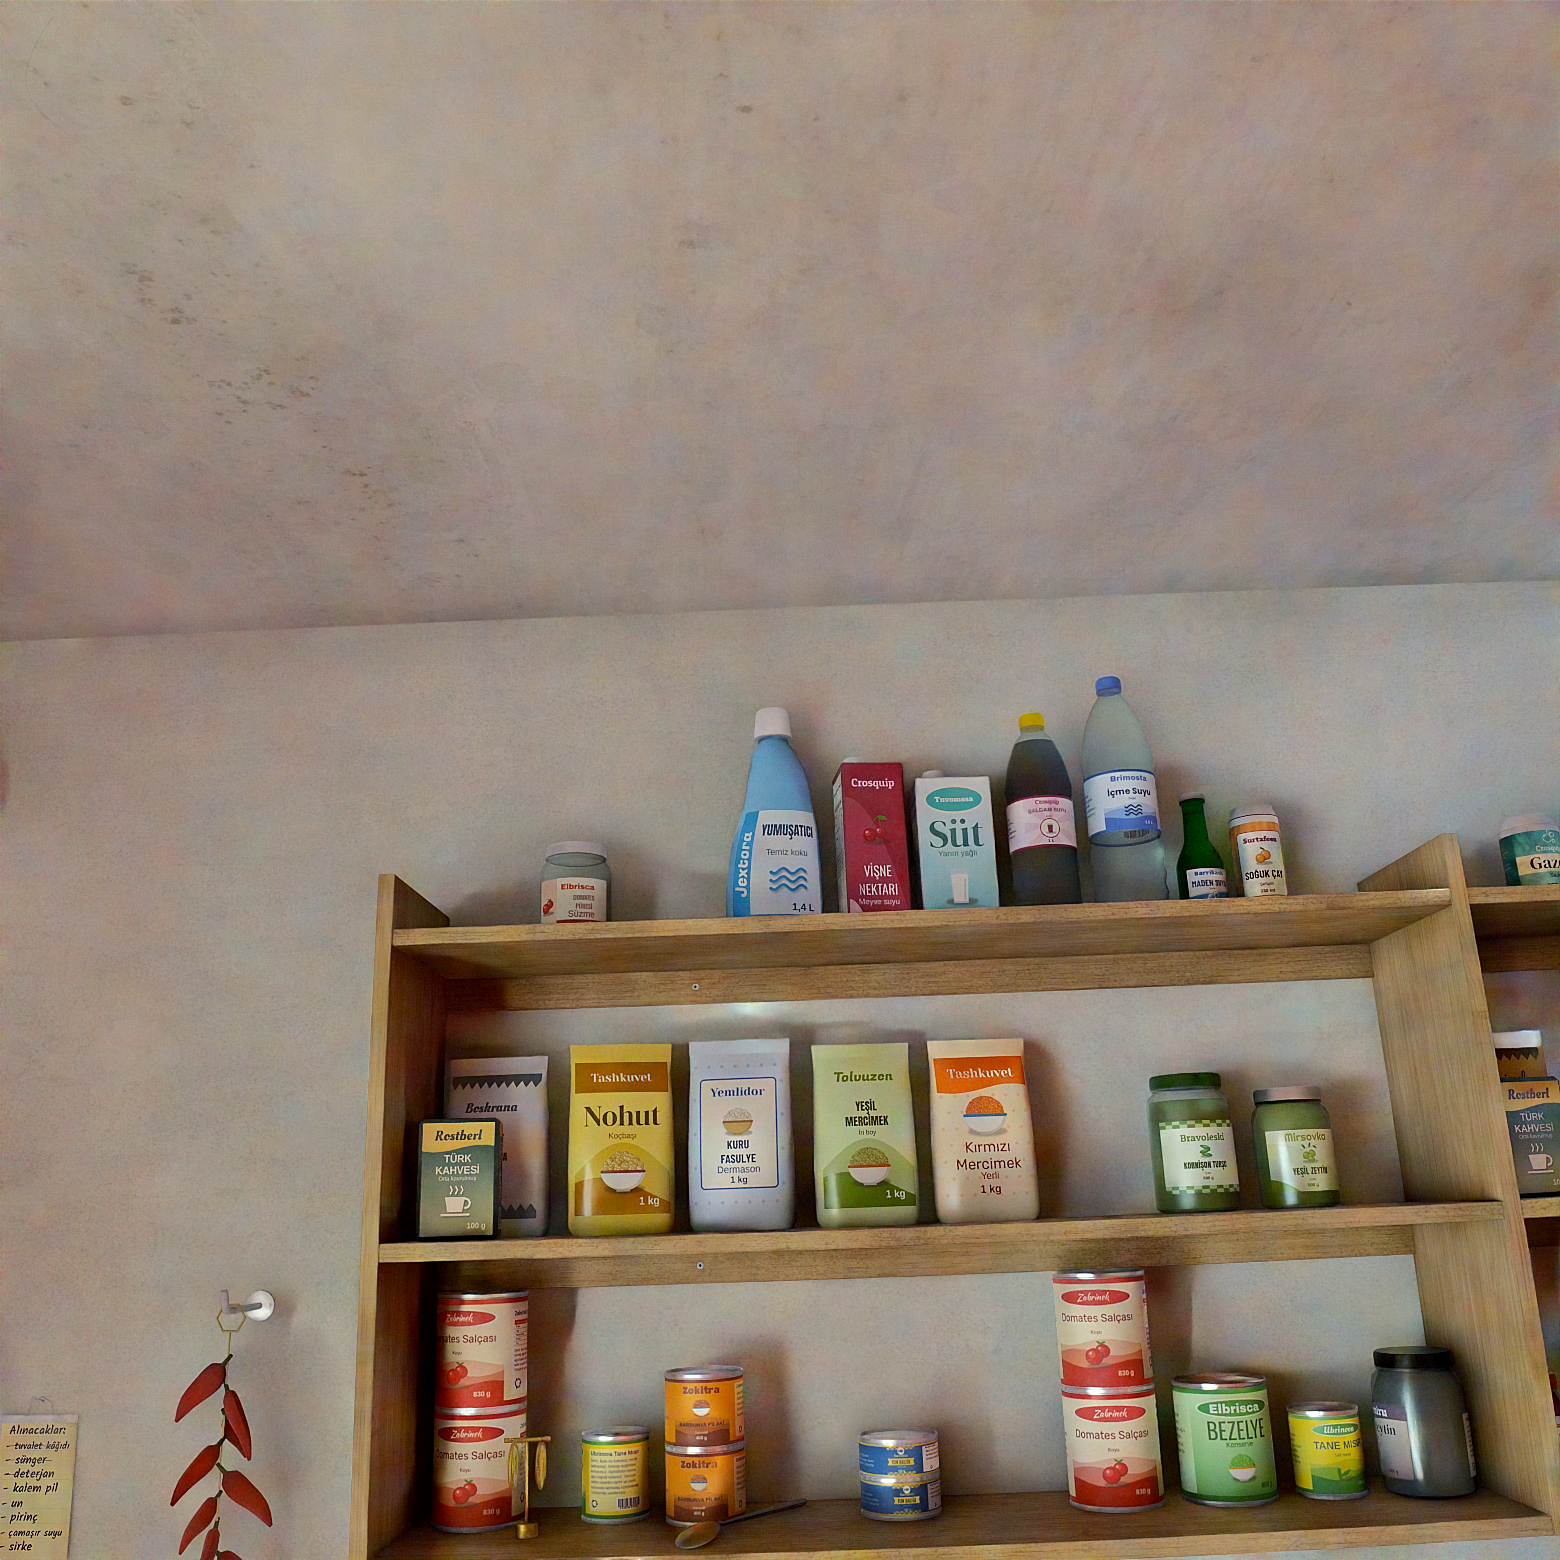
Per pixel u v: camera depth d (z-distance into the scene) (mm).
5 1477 1512
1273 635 1782
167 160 1001
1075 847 1611
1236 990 1648
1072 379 1321
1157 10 903
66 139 976
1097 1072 1623
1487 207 1096
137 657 1809
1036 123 999
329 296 1161
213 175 1018
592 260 1131
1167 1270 1556
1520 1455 1316
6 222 1055
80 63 910
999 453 1449
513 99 961
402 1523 1386
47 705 1792
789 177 1046
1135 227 1112
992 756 1742
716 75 947
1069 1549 1263
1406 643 1775
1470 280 1187
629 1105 1533
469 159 1015
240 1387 1540
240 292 1151
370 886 1710
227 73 926
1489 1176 1369
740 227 1099
